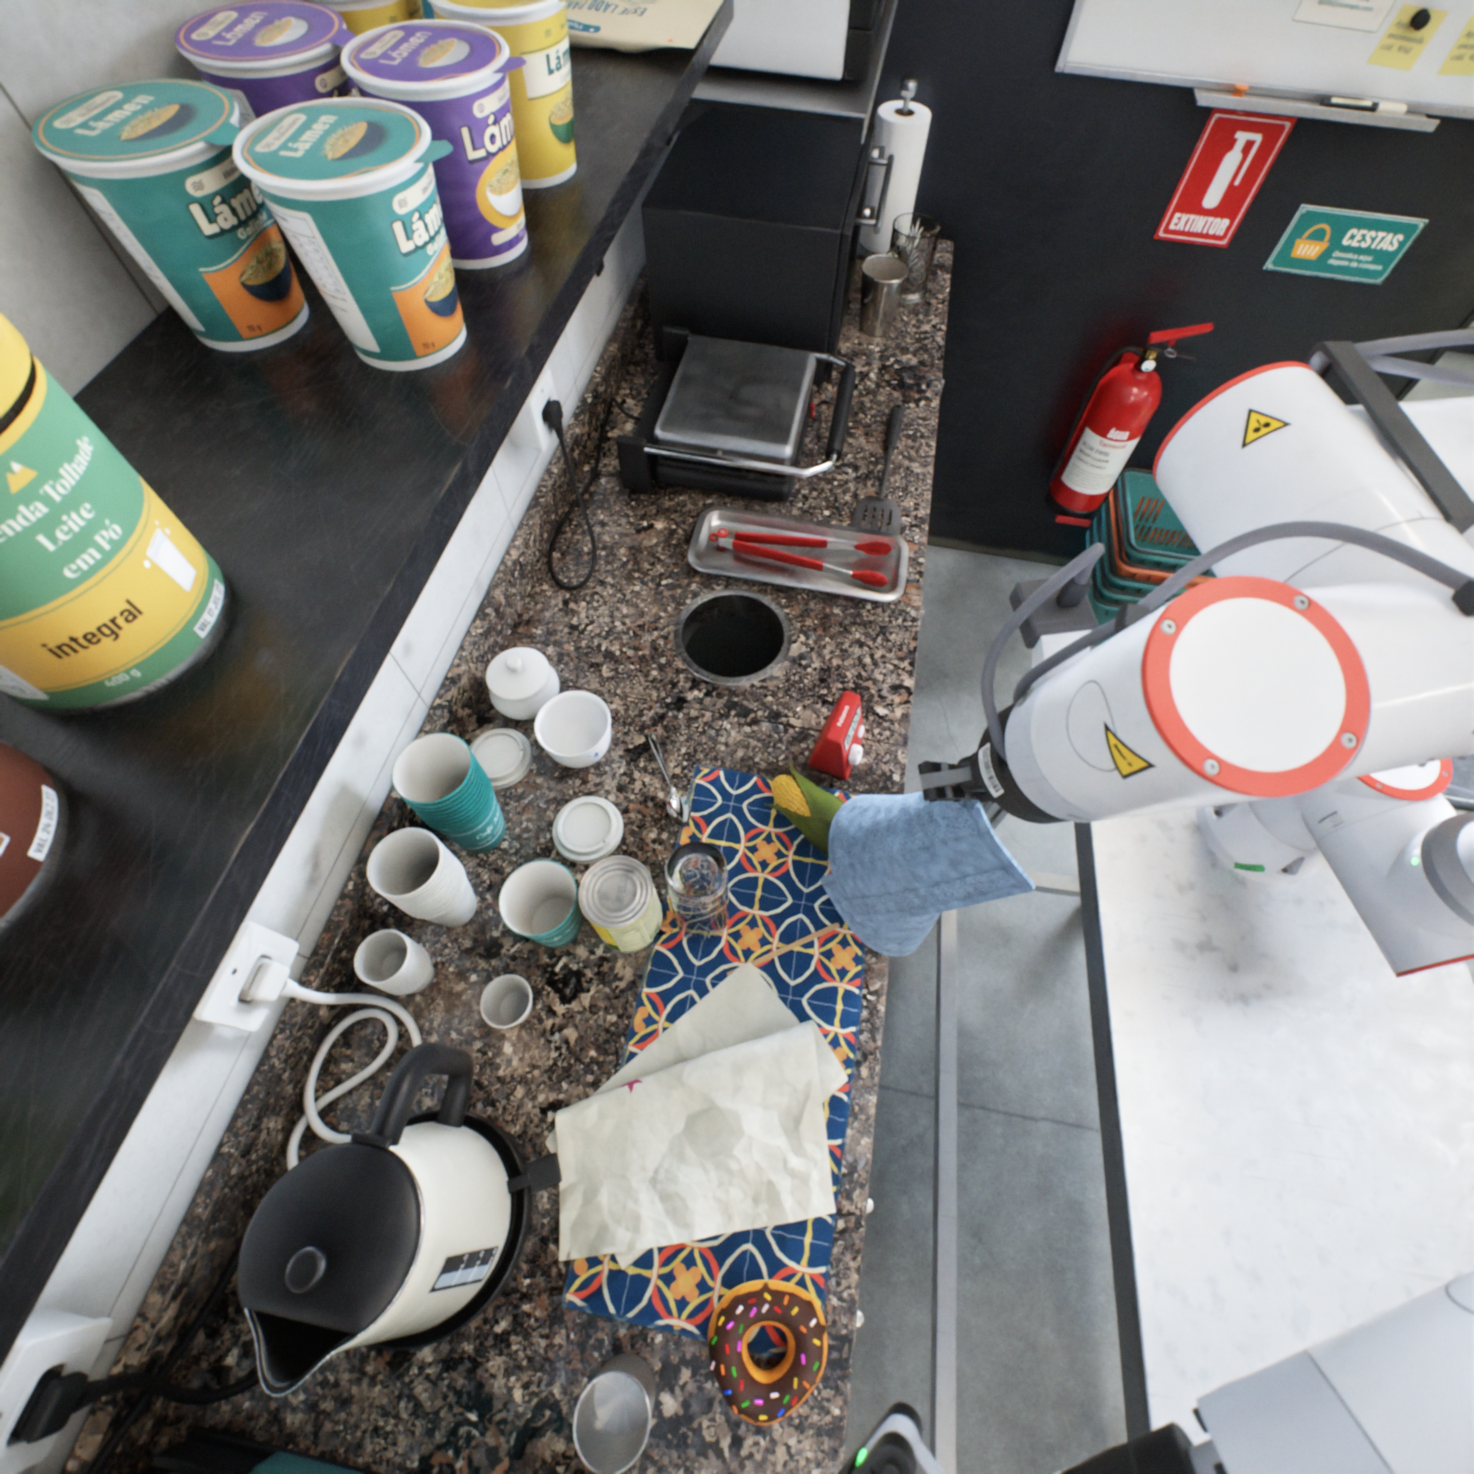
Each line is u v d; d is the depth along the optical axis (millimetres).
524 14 464
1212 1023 792
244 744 311
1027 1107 1550
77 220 408
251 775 303
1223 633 255
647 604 1056
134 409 415
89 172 354
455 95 412
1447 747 276
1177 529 2035
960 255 1619
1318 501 305
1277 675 253
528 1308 650
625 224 1247
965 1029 1624
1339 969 825
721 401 1111
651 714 963
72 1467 541
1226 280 1563
